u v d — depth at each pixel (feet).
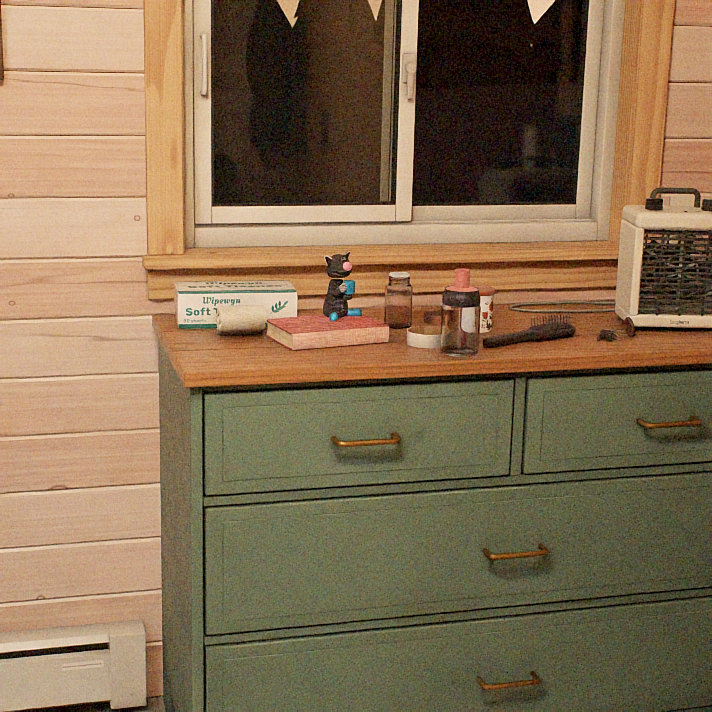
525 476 7.783
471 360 7.435
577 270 9.213
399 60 8.813
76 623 8.896
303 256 8.551
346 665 7.739
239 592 7.441
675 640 8.331
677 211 8.211
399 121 8.902
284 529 7.421
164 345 7.835
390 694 7.867
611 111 9.271
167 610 8.622
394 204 9.048
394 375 7.323
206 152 8.602
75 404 8.530
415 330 7.904
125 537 8.842
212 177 8.665
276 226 8.855
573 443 7.788
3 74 7.857
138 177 8.287
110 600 8.922
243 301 8.076
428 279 8.929
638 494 7.995
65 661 8.711
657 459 7.977
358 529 7.545
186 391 7.232
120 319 8.477
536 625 8.031
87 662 8.753
